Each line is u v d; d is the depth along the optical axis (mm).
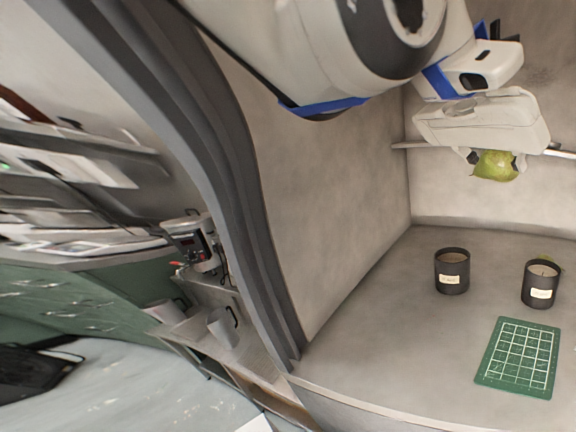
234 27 167
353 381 438
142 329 1362
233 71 259
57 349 1788
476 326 540
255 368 912
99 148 1089
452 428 380
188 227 975
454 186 887
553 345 477
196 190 1258
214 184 248
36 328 1731
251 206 328
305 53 162
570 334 500
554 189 791
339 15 131
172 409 1258
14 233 1118
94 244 1078
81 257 1033
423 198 942
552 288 538
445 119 317
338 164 519
